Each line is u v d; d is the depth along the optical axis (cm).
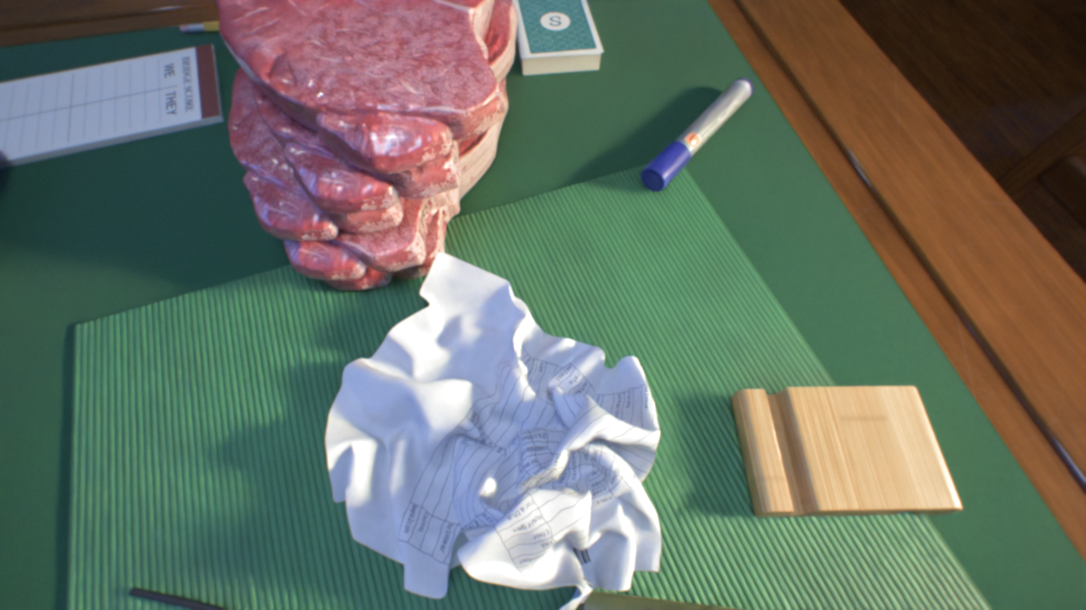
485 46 29.4
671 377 32.2
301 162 27.5
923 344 33.9
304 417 30.5
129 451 29.3
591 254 36.4
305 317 33.6
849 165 41.4
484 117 26.4
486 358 32.1
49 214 37.4
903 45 172.5
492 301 33.6
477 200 38.8
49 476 28.9
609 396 30.3
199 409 30.6
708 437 30.4
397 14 28.2
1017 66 168.6
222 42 46.9
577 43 45.2
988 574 27.5
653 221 37.9
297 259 31.3
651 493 28.9
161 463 29.1
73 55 45.6
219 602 25.9
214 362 32.0
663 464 29.6
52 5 48.9
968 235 38.3
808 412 29.4
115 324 33.1
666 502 28.6
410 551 25.6
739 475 29.4
